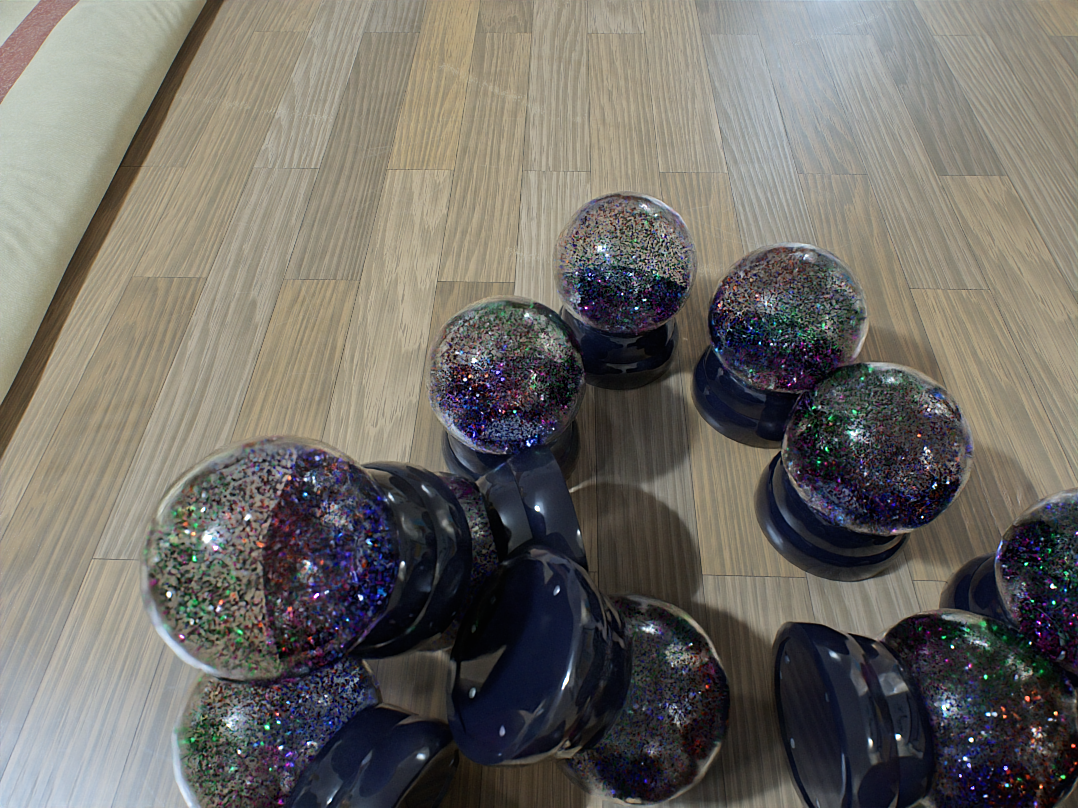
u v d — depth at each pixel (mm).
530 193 671
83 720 409
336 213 658
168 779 391
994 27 833
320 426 523
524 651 321
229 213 660
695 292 596
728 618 439
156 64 764
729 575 455
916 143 709
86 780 392
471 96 764
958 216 646
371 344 568
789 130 723
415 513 330
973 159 693
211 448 513
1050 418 520
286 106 757
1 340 540
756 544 466
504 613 347
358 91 772
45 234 600
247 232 645
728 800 383
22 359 548
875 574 450
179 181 687
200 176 691
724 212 653
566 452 480
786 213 651
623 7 869
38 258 588
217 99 766
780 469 458
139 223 653
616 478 496
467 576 344
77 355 564
